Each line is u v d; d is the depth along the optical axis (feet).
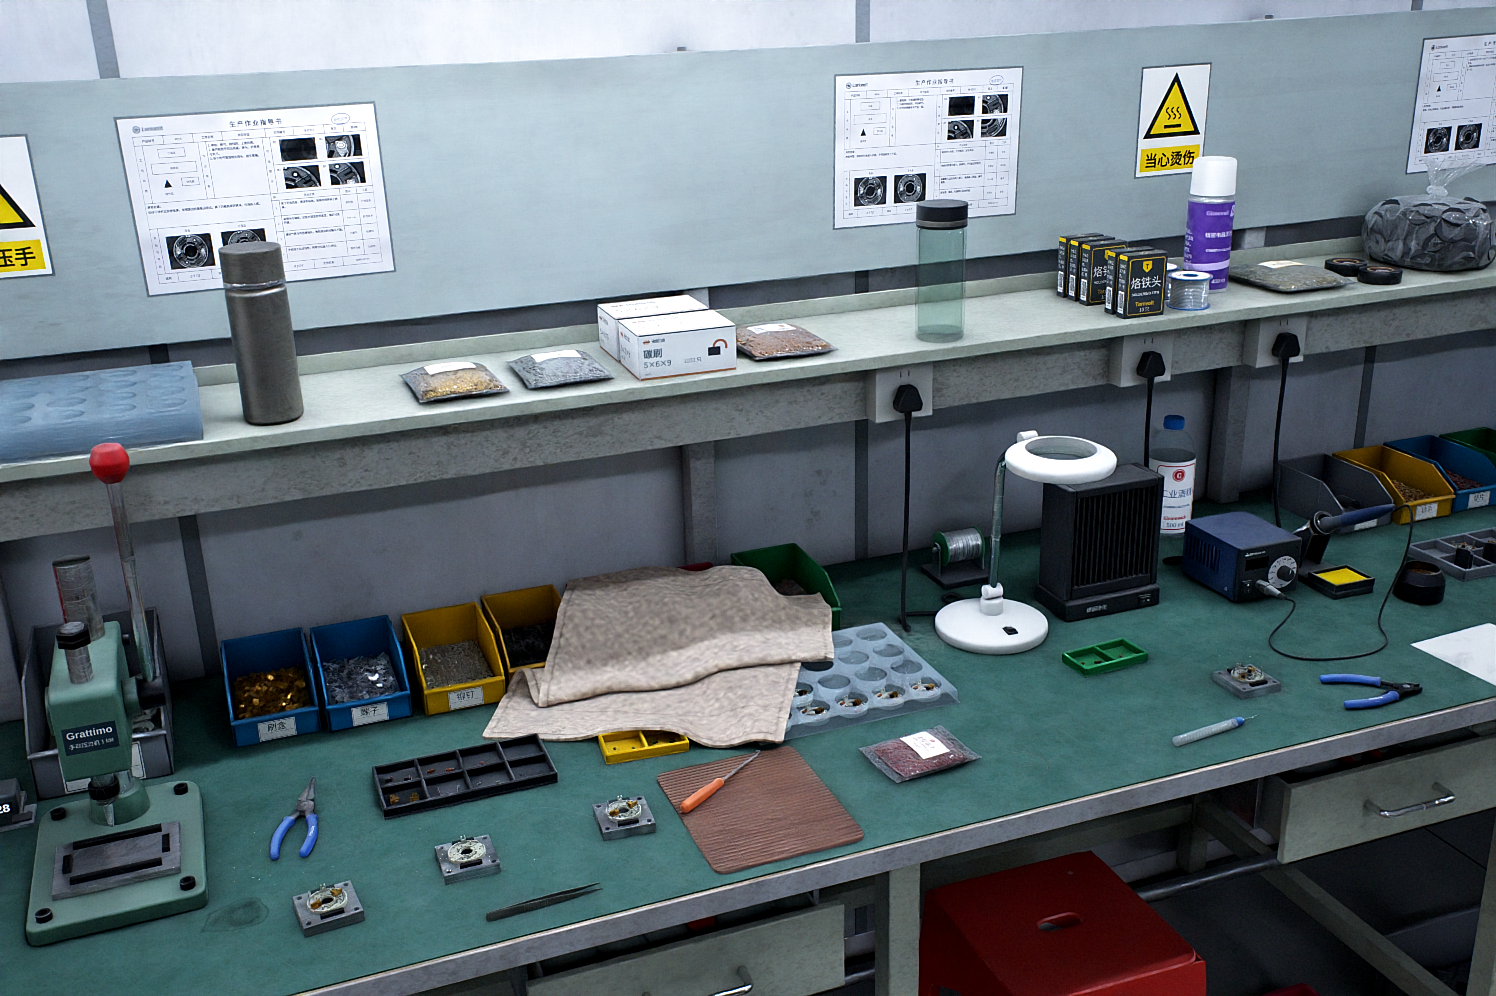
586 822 5.484
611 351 6.439
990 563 6.790
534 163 6.365
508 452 6.161
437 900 5.057
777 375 6.215
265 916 5.004
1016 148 7.177
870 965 7.572
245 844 5.415
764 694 6.235
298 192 6.056
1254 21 7.436
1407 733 6.068
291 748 6.065
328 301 6.240
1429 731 6.112
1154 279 6.829
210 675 6.710
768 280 6.936
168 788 5.675
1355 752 5.994
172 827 5.370
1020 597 7.270
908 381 6.624
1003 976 6.254
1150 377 7.016
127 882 5.089
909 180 7.026
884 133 6.903
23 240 5.755
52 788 5.744
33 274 5.805
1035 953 6.390
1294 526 8.052
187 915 5.024
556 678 6.371
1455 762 6.337
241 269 5.402
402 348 6.422
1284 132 7.714
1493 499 8.259
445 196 6.275
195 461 5.717
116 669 5.049
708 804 5.553
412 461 6.026
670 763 5.866
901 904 5.572
